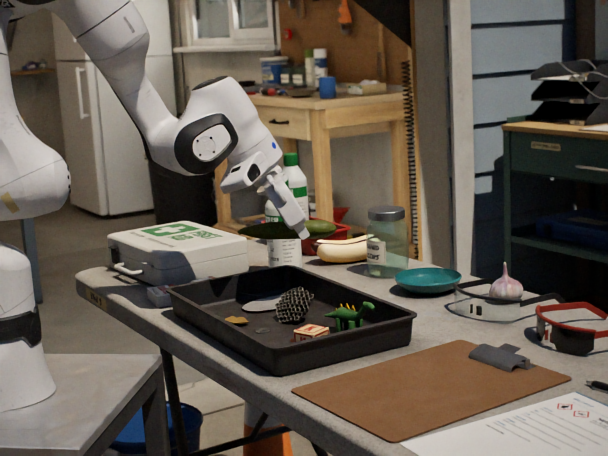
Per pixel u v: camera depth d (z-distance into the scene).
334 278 1.911
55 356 1.687
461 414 1.215
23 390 1.461
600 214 3.434
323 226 1.735
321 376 1.385
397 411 1.237
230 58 6.027
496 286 1.670
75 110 6.670
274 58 5.256
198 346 1.551
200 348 1.542
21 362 1.461
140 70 1.637
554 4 3.580
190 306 1.630
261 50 5.478
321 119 4.302
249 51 5.804
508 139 3.320
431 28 3.403
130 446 2.339
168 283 1.888
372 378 1.357
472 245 3.515
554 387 1.291
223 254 1.949
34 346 1.482
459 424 1.193
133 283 1.960
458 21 3.325
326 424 1.228
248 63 5.838
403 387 1.317
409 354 1.445
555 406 1.227
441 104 3.424
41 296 4.609
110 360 1.652
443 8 3.334
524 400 1.254
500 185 3.579
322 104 4.244
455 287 1.645
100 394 1.497
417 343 1.501
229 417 3.137
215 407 3.227
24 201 1.417
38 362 1.488
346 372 1.395
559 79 3.246
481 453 1.108
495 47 3.463
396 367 1.394
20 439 1.341
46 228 6.440
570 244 3.292
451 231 3.492
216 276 1.947
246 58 5.850
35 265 4.571
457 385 1.312
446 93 3.391
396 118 4.467
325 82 4.320
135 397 1.537
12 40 7.755
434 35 3.395
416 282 1.820
